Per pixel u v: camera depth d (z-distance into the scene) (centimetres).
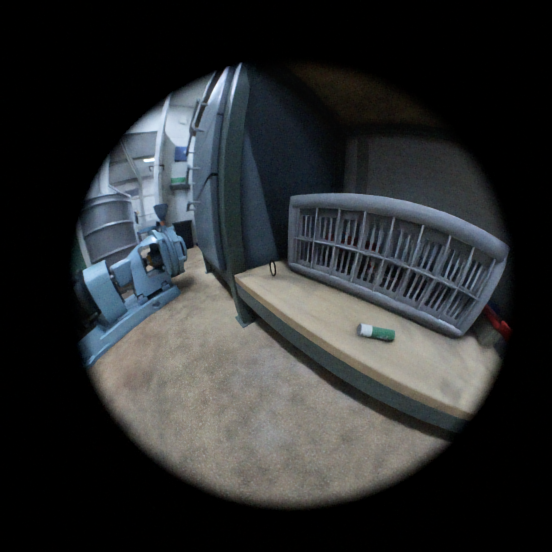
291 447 9.2
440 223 7.4
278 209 32.6
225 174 15.4
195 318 32.9
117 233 37.6
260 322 35.3
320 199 17.3
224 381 18.5
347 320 15.0
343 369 11.7
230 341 28.0
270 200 29.3
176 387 13.7
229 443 8.3
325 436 10.7
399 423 9.2
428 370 6.7
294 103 14.5
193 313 34.7
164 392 11.5
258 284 22.6
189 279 56.8
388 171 32.6
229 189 17.5
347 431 10.9
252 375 21.0
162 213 30.3
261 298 19.4
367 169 38.4
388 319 14.8
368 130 23.6
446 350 7.7
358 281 19.1
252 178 22.7
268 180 25.9
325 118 23.0
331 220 18.3
